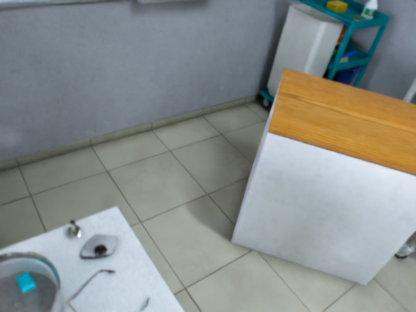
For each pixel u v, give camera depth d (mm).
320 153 1373
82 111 2093
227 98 2833
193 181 2197
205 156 2399
